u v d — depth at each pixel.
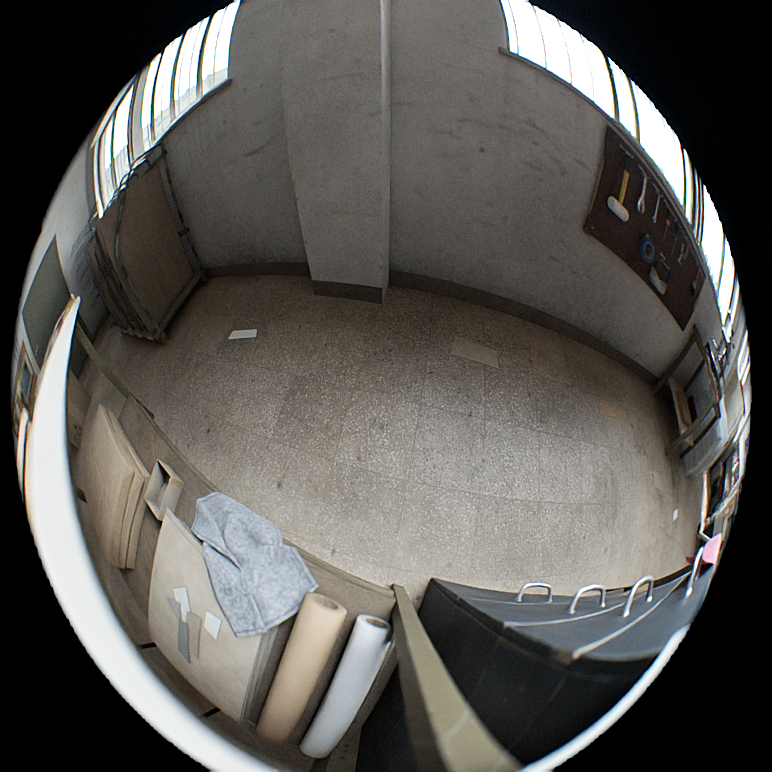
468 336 1.007
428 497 0.708
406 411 0.844
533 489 0.696
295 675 0.240
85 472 0.286
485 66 0.231
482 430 0.807
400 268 1.073
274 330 1.033
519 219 0.703
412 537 0.652
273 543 0.442
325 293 1.114
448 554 0.622
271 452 0.772
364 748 0.154
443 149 0.586
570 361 0.958
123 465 0.346
